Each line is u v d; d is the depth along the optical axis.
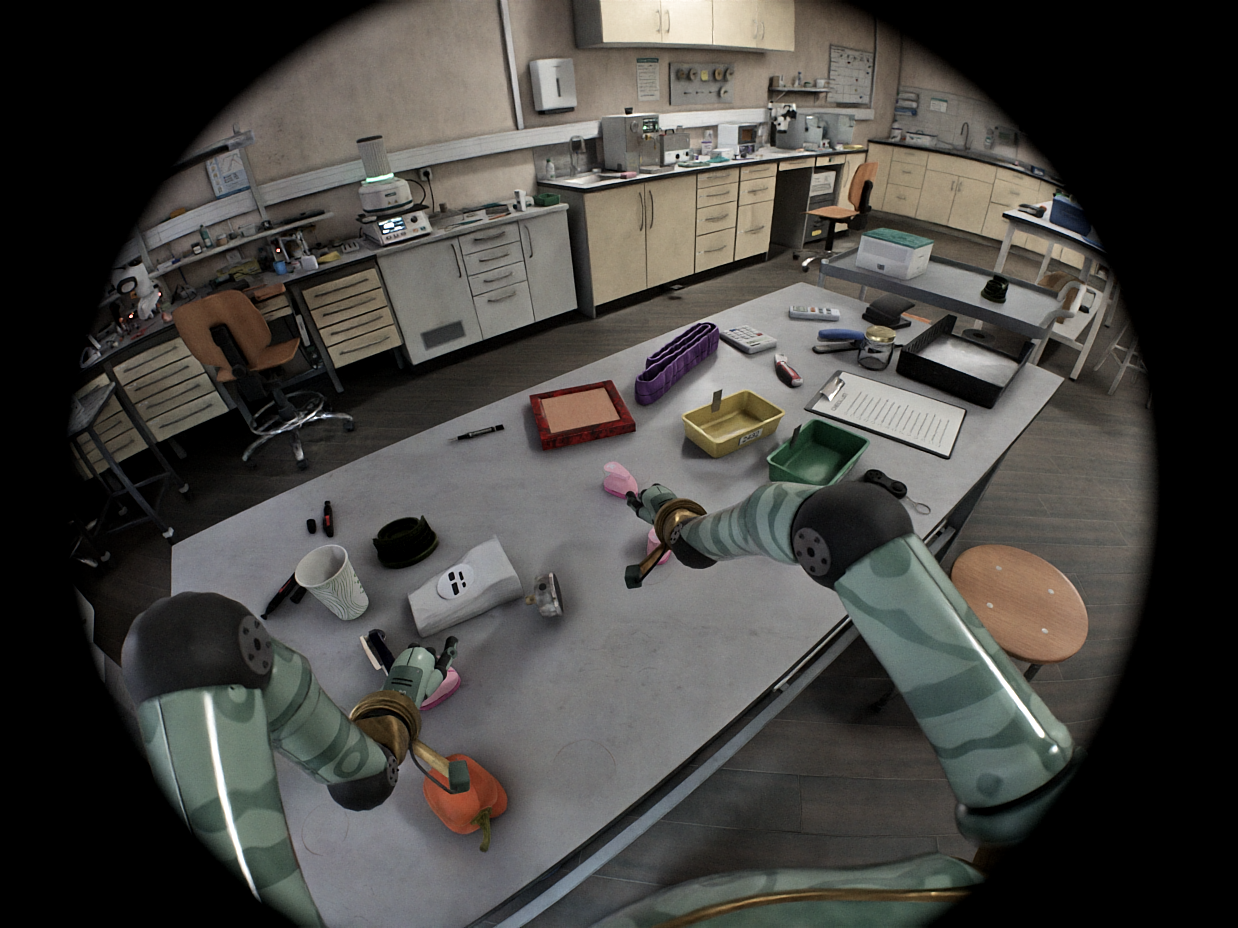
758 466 0.931
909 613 0.239
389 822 0.505
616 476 0.878
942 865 0.178
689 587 0.730
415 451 1.045
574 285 3.300
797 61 3.918
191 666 0.183
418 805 0.520
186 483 2.353
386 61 2.322
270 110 2.120
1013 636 0.899
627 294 3.537
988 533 1.748
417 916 0.431
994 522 1.787
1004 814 0.183
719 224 3.698
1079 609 0.919
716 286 3.852
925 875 0.173
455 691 0.627
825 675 1.399
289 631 0.709
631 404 1.129
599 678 0.630
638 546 0.798
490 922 0.985
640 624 0.687
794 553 0.314
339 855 0.475
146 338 1.898
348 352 2.540
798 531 0.291
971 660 0.218
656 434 1.032
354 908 0.433
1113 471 1.943
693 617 0.690
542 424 1.036
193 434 2.737
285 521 0.902
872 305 1.389
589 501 0.888
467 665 0.656
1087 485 1.892
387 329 2.636
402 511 0.902
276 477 2.326
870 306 1.396
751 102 3.909
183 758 0.165
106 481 2.448
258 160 2.236
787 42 3.390
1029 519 1.781
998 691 0.207
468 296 2.894
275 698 0.235
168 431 2.177
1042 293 1.444
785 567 0.745
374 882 0.456
